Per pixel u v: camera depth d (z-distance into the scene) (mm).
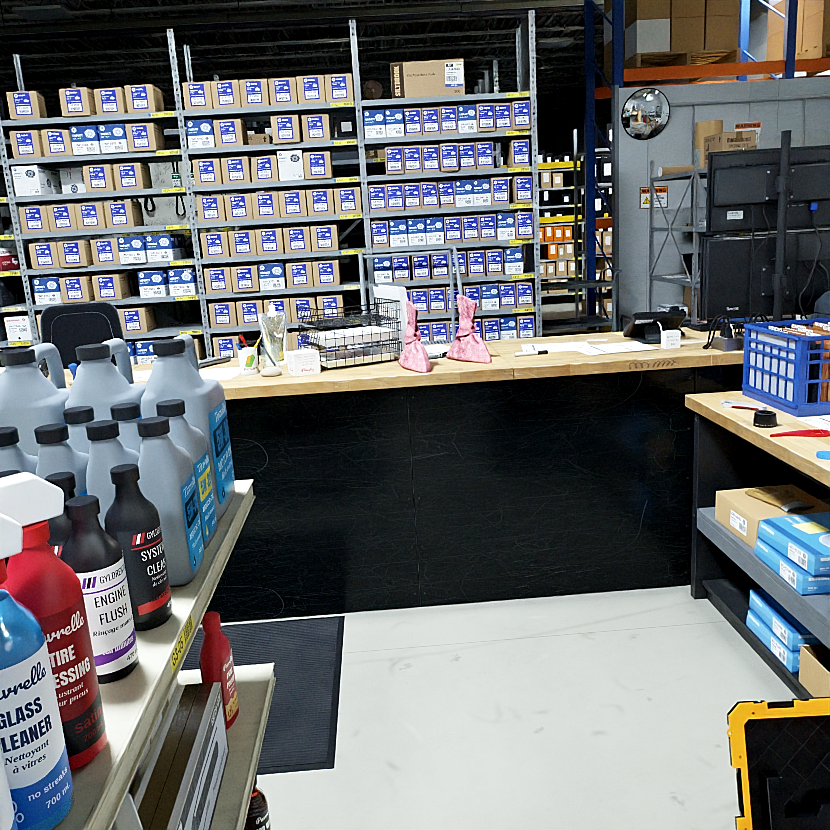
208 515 1225
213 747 1249
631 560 3127
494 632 2898
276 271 5249
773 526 2424
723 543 2746
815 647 2327
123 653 860
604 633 2843
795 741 1565
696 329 3466
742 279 3155
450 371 2874
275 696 2566
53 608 682
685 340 3238
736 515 2671
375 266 5289
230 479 1408
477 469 3005
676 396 2982
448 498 3025
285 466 2960
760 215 3127
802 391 2535
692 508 3001
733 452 2918
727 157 3068
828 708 1525
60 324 4434
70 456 1060
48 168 5197
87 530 833
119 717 796
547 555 3102
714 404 2792
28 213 5093
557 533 3083
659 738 2257
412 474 3003
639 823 1947
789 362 2589
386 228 5241
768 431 2417
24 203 5473
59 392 1313
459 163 5179
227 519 1339
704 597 3048
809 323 2868
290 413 2915
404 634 2923
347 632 2964
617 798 2035
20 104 4930
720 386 2982
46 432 1034
